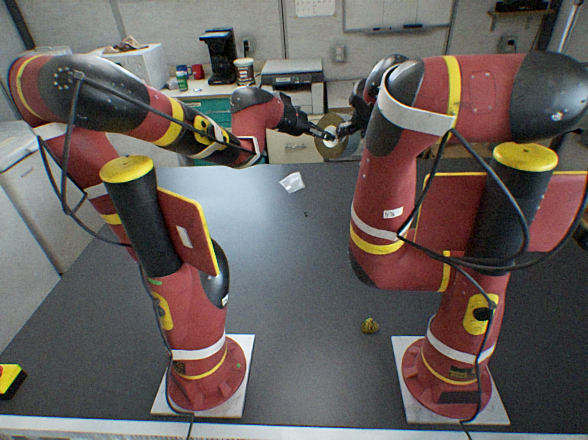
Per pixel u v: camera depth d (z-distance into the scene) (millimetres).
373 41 2575
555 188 552
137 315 1098
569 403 804
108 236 1441
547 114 378
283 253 1287
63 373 952
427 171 1693
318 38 2581
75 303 1155
